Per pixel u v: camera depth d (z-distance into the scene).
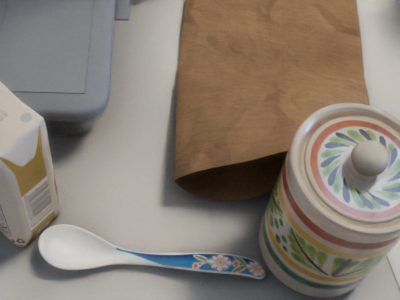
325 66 0.474
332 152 0.318
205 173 0.413
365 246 0.306
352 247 0.307
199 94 0.429
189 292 0.370
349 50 0.482
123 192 0.401
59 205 0.391
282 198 0.328
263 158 0.425
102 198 0.397
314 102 0.421
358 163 0.303
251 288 0.375
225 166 0.419
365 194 0.307
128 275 0.372
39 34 0.412
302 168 0.312
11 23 0.415
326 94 0.430
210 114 0.413
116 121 0.429
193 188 0.402
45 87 0.390
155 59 0.462
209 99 0.423
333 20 0.492
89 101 0.388
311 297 0.376
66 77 0.395
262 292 0.375
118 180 0.405
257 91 0.430
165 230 0.390
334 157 0.317
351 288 0.368
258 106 0.418
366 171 0.302
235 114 0.412
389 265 0.392
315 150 0.317
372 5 0.520
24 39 0.409
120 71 0.453
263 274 0.377
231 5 0.487
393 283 0.386
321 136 0.322
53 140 0.416
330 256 0.321
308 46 0.478
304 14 0.492
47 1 0.429
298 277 0.355
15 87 0.387
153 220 0.393
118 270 0.373
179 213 0.397
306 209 0.305
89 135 0.421
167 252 0.382
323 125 0.326
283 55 0.475
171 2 0.495
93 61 0.405
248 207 0.405
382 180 0.313
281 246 0.348
